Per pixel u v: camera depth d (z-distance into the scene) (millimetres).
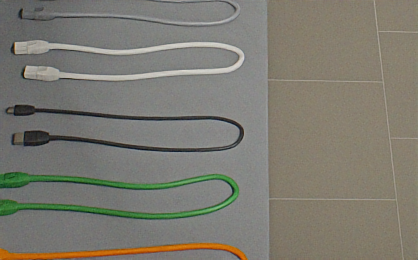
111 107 1116
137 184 1043
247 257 1002
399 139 2163
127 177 1054
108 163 1064
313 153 2117
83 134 1087
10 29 1182
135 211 1027
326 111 2198
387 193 2064
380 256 1960
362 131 2169
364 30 2379
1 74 1134
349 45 2341
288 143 2129
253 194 1054
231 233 1019
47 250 987
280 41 2330
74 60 1158
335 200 2040
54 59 1156
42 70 1128
